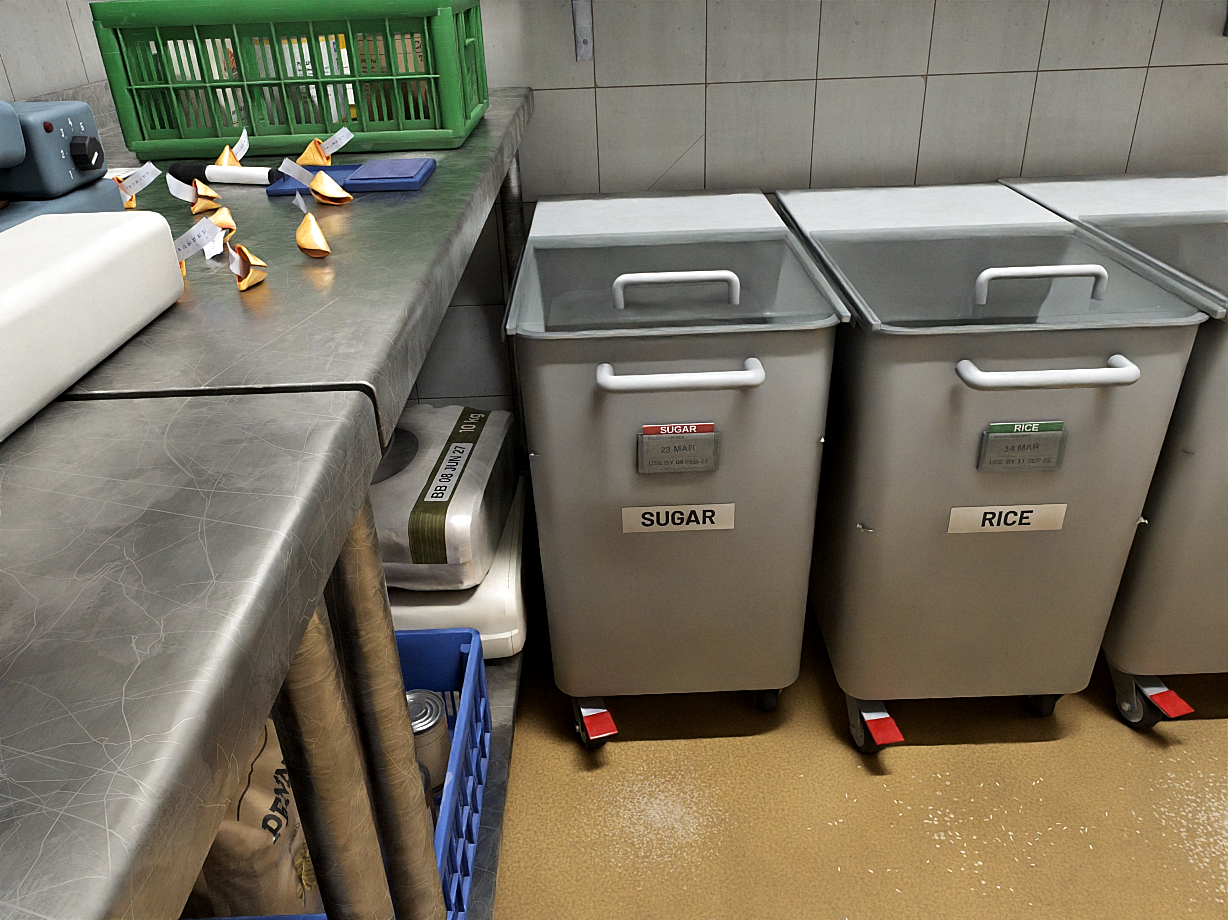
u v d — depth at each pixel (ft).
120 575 1.121
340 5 3.380
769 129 5.680
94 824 0.792
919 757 4.703
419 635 3.775
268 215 2.761
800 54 5.486
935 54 5.499
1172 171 5.703
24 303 1.492
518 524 4.750
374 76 3.515
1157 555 4.315
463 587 4.185
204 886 2.679
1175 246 5.890
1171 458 4.116
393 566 4.120
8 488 1.323
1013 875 4.088
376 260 2.296
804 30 5.426
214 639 1.008
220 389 1.626
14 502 1.287
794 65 5.513
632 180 5.808
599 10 5.358
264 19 3.397
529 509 5.314
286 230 2.593
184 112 3.654
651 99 5.588
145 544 1.180
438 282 2.251
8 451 1.428
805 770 4.653
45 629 1.032
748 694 5.144
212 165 3.203
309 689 1.617
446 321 6.216
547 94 5.565
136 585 1.101
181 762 0.876
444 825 2.928
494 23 5.381
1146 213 4.846
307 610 1.233
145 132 3.576
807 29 5.424
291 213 2.774
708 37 5.434
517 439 5.079
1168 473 4.148
